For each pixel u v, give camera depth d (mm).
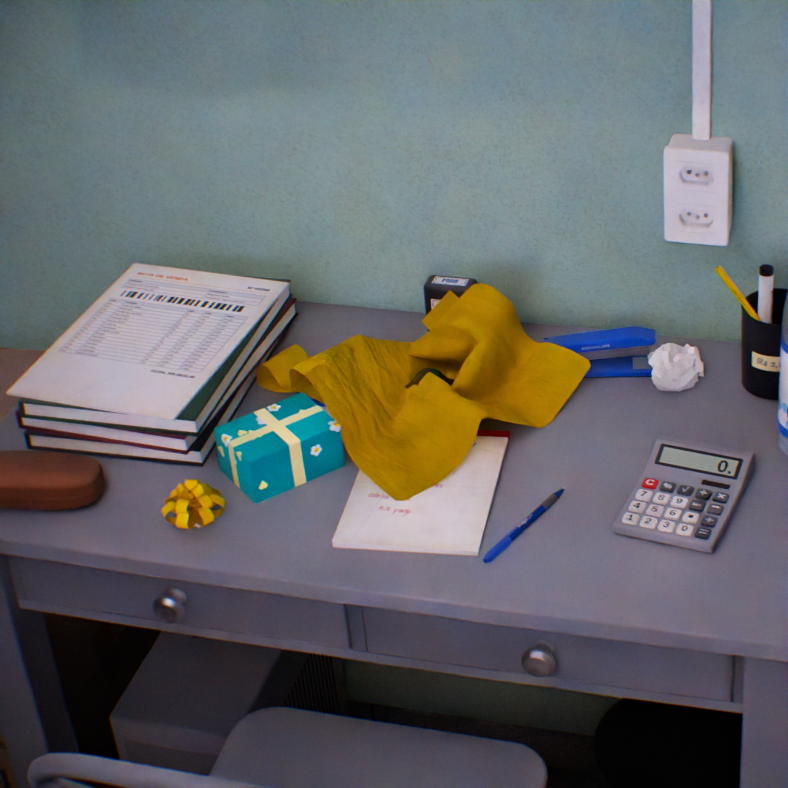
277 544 1809
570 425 1968
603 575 1748
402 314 2182
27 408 1938
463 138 2054
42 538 1830
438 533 1804
